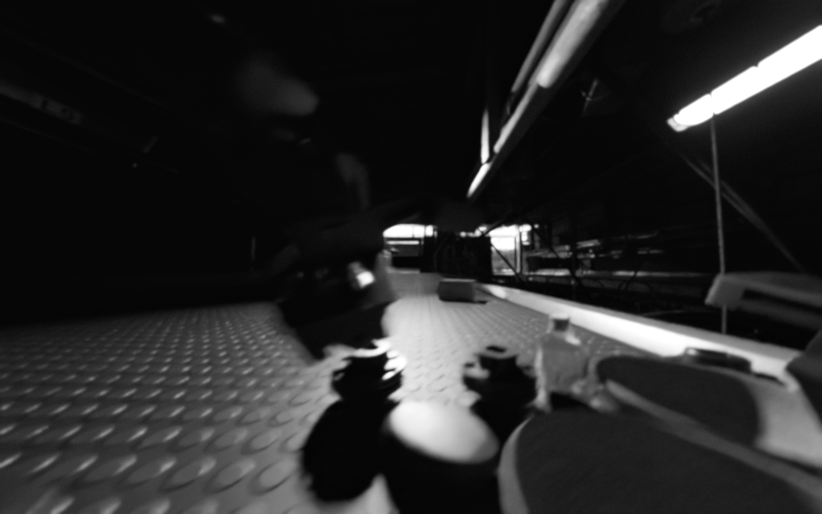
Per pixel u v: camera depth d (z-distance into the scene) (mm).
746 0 1451
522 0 632
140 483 122
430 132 2743
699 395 176
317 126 116
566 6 469
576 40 374
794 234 2513
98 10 66
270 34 1472
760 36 1537
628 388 187
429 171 3802
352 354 194
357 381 175
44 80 546
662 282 2646
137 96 547
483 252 6761
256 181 86
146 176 1080
